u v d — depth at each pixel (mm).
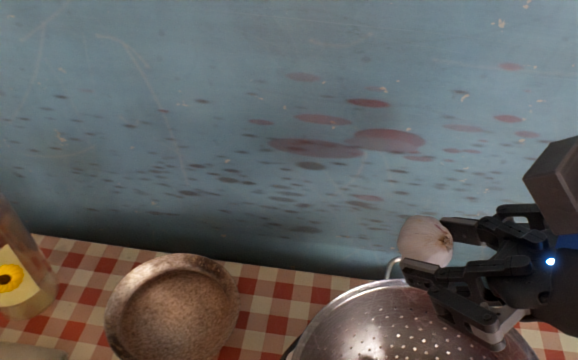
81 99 506
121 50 452
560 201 235
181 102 489
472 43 395
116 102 502
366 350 484
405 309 476
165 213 635
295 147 513
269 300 580
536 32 379
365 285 453
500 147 472
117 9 419
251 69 447
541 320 272
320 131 491
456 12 377
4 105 529
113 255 623
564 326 260
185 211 625
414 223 371
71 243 636
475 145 475
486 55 401
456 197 533
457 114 451
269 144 515
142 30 432
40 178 619
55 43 456
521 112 438
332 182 545
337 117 475
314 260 666
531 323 563
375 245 620
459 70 416
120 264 613
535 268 290
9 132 561
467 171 502
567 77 403
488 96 431
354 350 479
